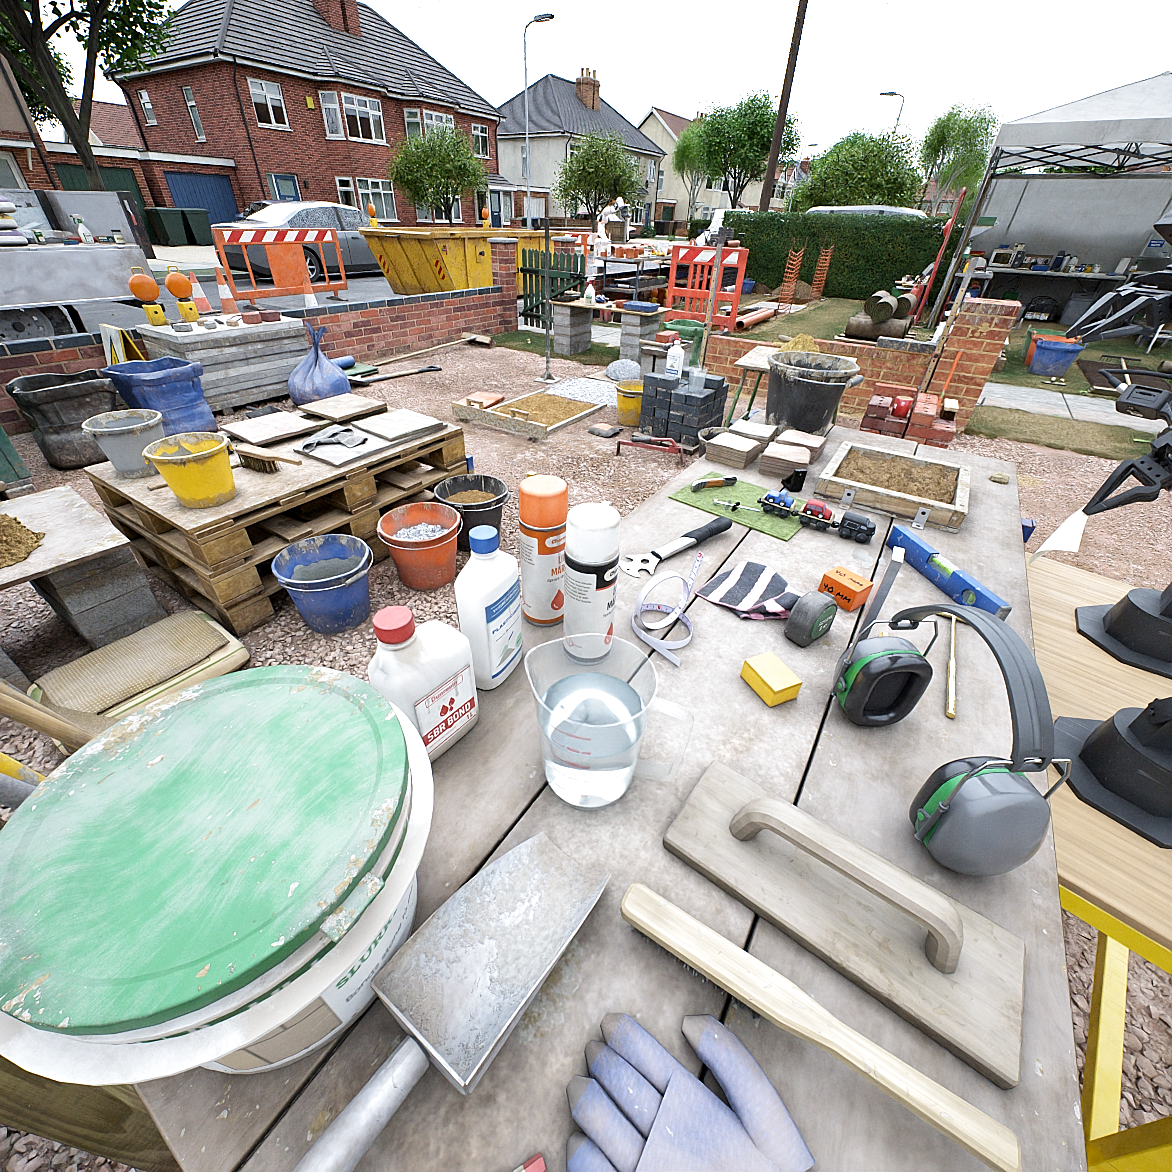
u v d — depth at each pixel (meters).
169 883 0.283
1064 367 5.440
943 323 6.411
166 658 1.601
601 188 22.122
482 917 0.430
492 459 3.266
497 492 2.416
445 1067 0.316
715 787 0.528
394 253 8.101
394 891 0.315
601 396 4.418
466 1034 0.373
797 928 0.424
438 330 5.873
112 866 0.289
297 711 0.381
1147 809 0.679
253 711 0.380
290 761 0.347
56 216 5.661
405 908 0.398
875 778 0.561
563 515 0.661
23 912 0.269
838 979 0.411
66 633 1.849
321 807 0.321
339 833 0.308
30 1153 0.844
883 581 0.623
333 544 1.959
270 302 8.241
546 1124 0.341
